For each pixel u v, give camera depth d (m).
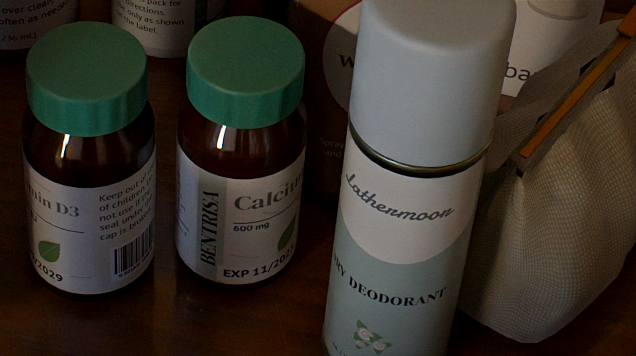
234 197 0.562
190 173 0.565
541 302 0.572
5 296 0.589
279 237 0.586
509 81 0.692
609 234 0.578
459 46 0.461
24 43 0.676
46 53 0.539
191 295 0.598
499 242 0.566
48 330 0.579
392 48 0.465
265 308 0.596
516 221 0.552
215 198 0.564
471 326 0.599
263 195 0.564
